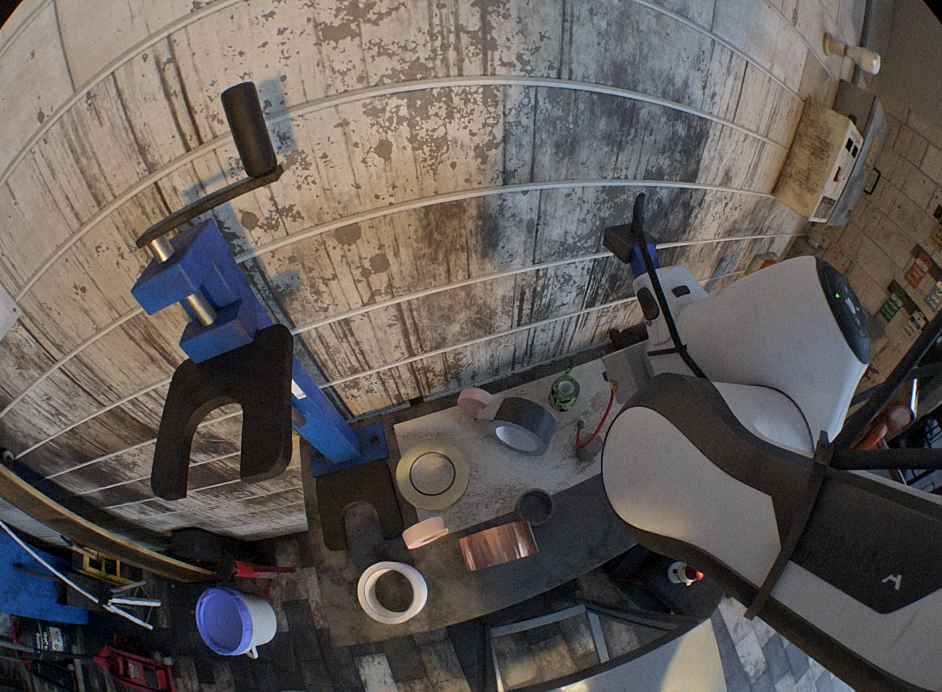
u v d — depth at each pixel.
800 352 0.110
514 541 0.371
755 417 0.110
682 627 0.364
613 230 0.279
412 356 0.551
